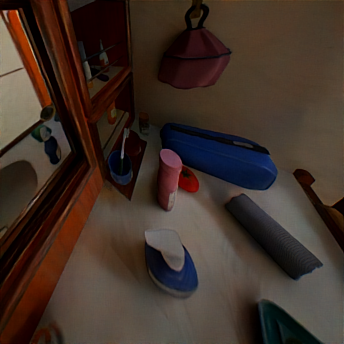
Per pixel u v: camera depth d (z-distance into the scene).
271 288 0.187
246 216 0.227
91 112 0.245
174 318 0.182
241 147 0.275
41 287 0.197
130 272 0.223
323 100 0.226
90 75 0.345
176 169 0.225
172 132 0.350
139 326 0.182
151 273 0.187
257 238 0.212
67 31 0.174
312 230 0.223
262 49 0.246
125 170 0.371
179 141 0.329
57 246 0.219
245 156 0.262
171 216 0.274
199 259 0.220
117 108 0.620
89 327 0.189
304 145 0.264
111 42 0.475
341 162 0.242
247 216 0.226
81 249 0.258
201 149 0.302
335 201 0.270
